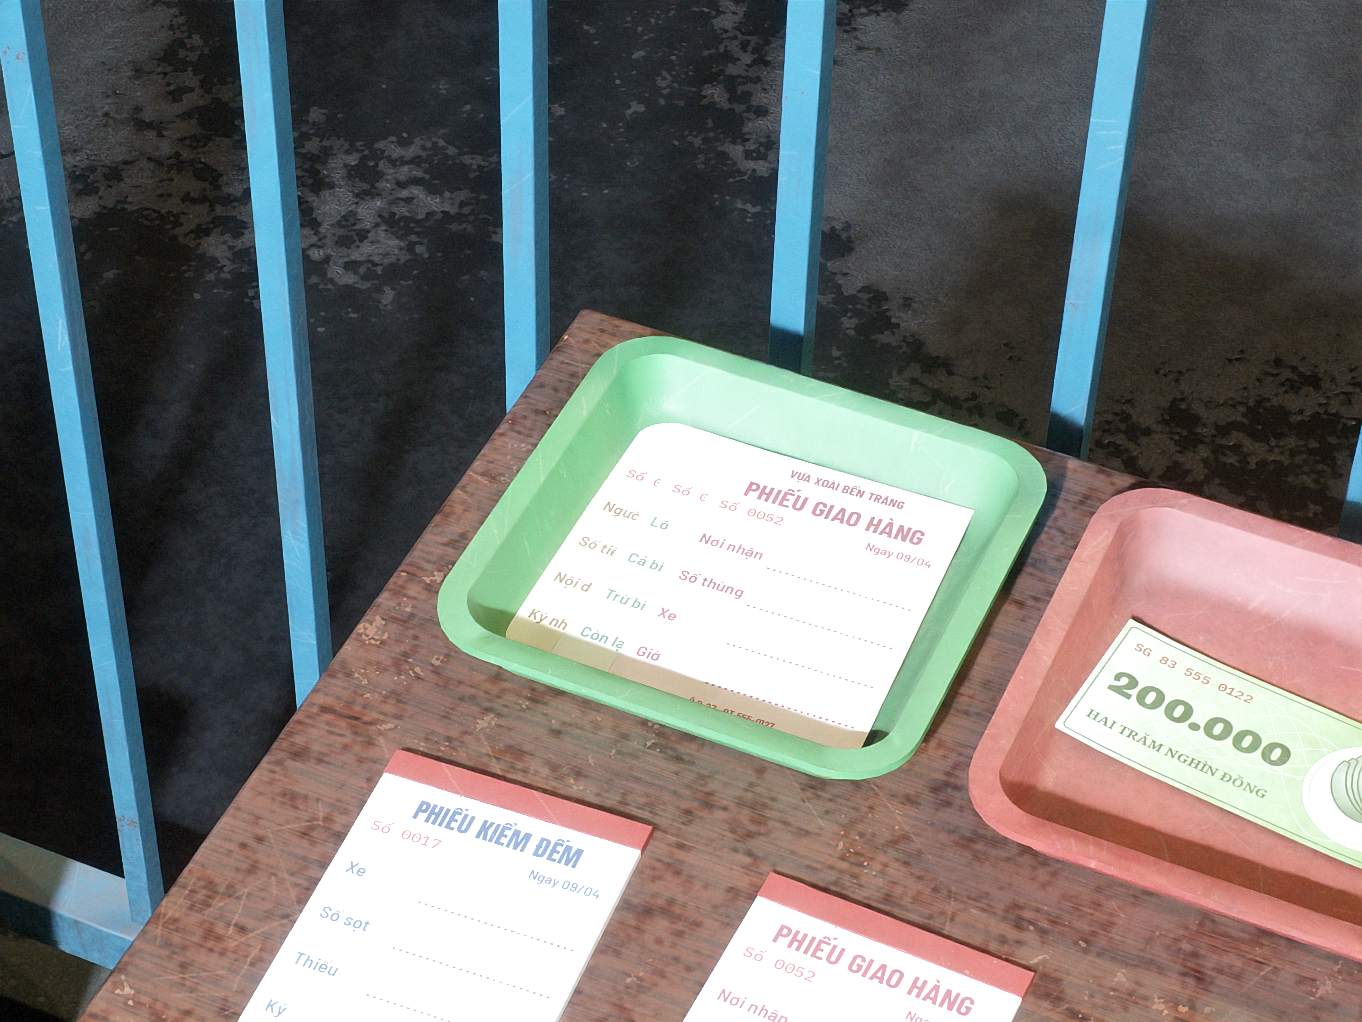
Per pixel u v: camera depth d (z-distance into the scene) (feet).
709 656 4.026
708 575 4.126
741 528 4.188
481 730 3.963
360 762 3.922
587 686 3.886
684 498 4.231
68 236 5.268
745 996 3.674
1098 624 4.063
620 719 3.981
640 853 3.819
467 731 3.962
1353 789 3.903
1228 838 3.856
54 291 5.310
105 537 5.727
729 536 4.177
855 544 4.172
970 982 3.695
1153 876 3.697
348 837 3.821
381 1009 3.645
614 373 4.285
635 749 3.947
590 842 3.824
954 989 3.687
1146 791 3.905
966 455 4.207
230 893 3.774
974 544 4.191
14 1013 6.793
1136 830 3.861
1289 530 4.103
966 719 3.995
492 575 4.042
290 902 3.767
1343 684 4.038
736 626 4.064
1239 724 3.974
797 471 4.266
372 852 3.806
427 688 4.011
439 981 3.675
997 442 4.207
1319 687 4.033
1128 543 4.128
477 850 3.812
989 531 4.192
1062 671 3.965
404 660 4.043
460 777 3.888
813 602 4.097
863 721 3.955
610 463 4.274
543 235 4.817
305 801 3.876
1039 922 3.772
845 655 4.033
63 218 5.235
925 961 3.715
